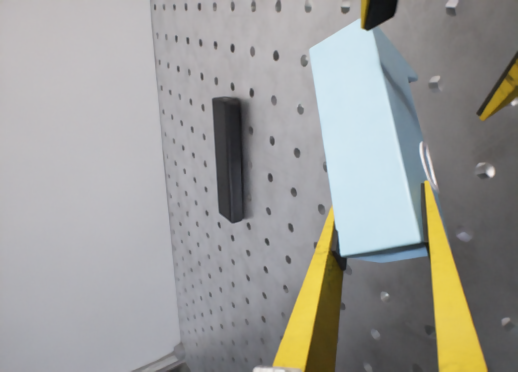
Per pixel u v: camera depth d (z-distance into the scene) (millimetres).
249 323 647
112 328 961
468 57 241
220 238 672
